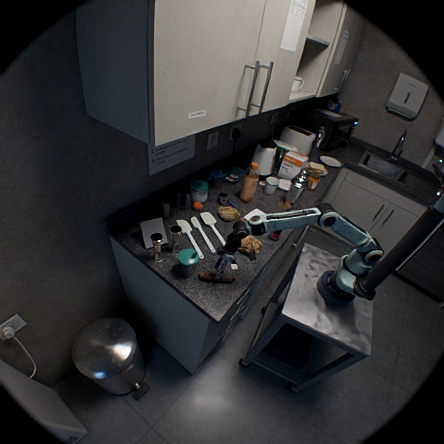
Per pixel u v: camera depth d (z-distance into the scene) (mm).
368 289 780
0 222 610
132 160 909
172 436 1132
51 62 507
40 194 676
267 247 1045
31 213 681
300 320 896
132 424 1147
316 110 1983
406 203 1798
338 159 1938
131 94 501
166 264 906
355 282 827
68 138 660
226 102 671
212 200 1257
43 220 728
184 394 1305
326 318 914
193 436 1145
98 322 1076
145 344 1493
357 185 1998
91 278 1066
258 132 1687
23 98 502
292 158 1435
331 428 1216
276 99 920
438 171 477
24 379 840
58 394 1157
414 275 2013
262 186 1430
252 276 916
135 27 397
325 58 1207
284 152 1618
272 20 618
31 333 908
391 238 2019
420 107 1693
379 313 1874
